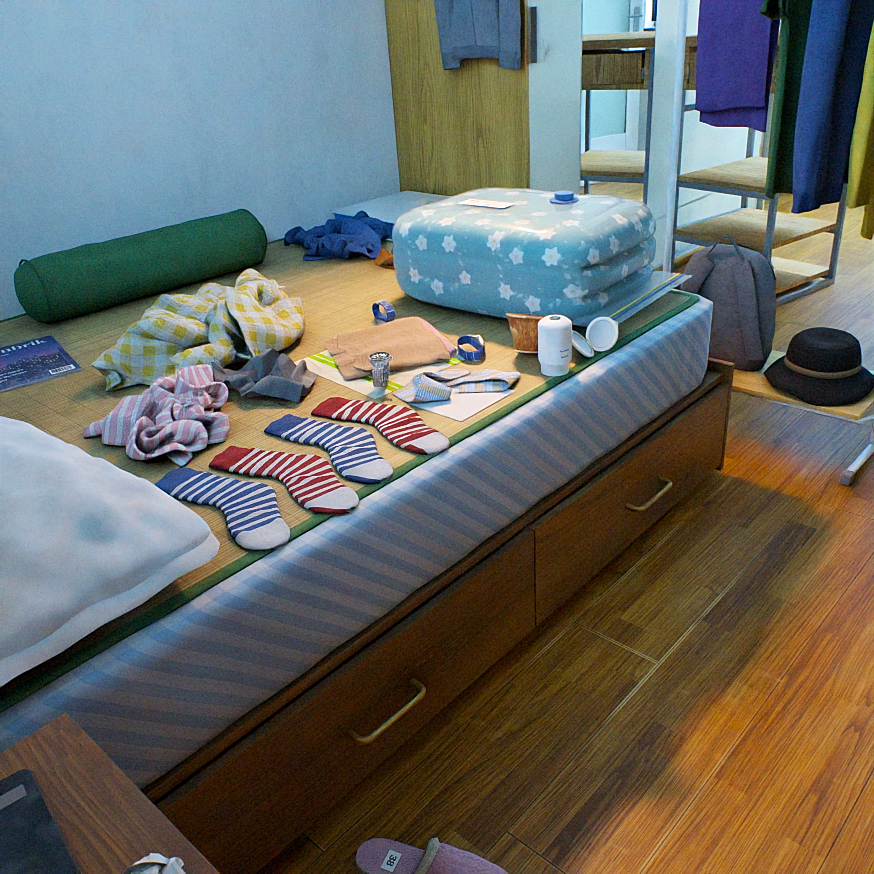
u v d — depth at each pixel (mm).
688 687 1546
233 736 1127
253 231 2361
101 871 702
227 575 1099
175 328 1692
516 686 1578
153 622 1030
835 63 1743
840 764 1374
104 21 2233
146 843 723
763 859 1235
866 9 1784
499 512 1475
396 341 1743
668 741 1439
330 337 1872
